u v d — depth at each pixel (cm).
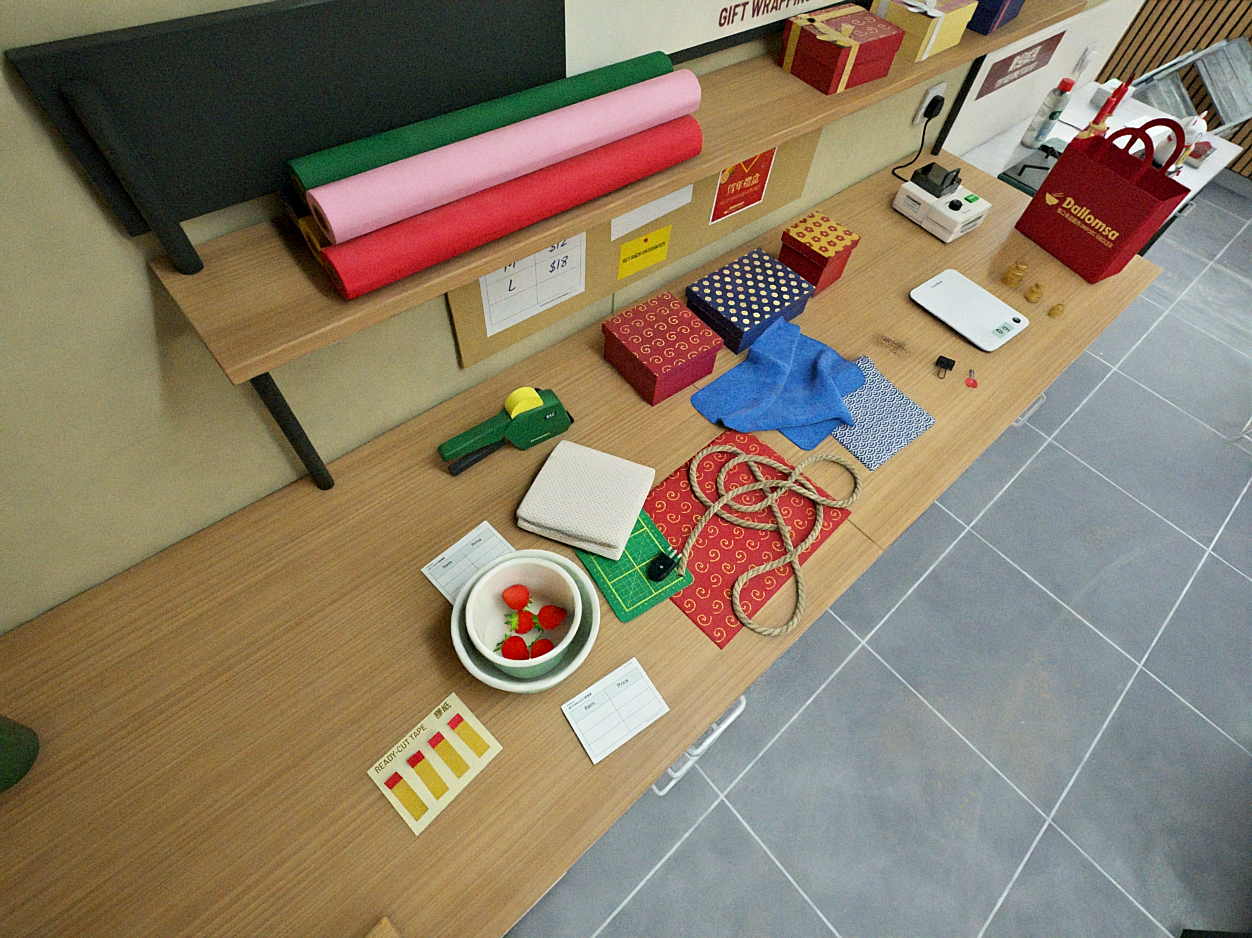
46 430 69.0
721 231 134.0
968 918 149.0
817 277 132.1
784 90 100.0
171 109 56.1
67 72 50.1
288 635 84.9
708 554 97.9
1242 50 331.3
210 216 66.1
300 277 65.0
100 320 65.5
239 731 77.7
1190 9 340.0
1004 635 191.9
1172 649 194.5
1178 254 323.9
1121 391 260.0
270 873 69.9
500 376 115.0
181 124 57.3
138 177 55.4
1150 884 156.8
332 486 98.4
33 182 54.8
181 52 54.0
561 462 100.0
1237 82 333.7
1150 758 174.7
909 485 109.5
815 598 95.4
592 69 83.5
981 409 121.8
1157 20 352.6
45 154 54.2
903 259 147.7
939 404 121.5
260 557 90.8
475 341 104.5
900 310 136.8
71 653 81.0
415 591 90.1
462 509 98.4
